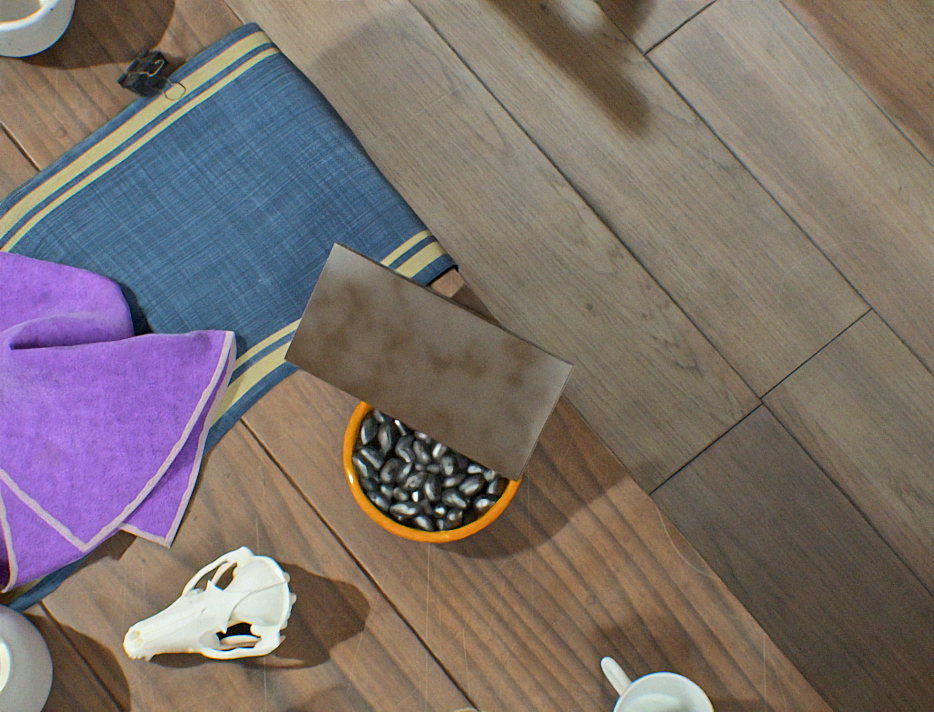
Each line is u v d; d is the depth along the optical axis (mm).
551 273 2425
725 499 2359
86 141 1666
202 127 1671
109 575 1579
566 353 2400
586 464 1604
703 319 2413
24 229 1647
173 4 1699
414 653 1566
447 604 1576
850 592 2333
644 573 1583
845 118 2477
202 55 1684
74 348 1563
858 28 2506
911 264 2431
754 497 2360
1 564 1576
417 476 1553
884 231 2441
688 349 2403
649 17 2508
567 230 2438
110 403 1570
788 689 1562
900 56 2497
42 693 1523
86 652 1564
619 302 2416
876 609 2328
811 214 2446
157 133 1669
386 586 1579
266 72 1679
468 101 2478
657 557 1586
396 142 2464
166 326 1629
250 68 1679
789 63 2494
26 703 1501
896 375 2397
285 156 1664
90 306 1618
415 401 1551
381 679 1561
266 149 1666
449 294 1638
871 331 2410
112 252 1644
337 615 1573
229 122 1672
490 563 1584
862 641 2319
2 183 1658
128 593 1576
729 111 2478
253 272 1640
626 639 1570
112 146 1666
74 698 1556
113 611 1572
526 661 1565
